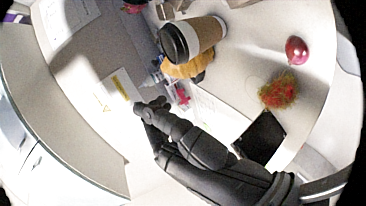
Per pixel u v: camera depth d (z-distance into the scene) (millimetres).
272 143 140
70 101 447
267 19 87
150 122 91
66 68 384
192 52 145
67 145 297
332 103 266
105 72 487
